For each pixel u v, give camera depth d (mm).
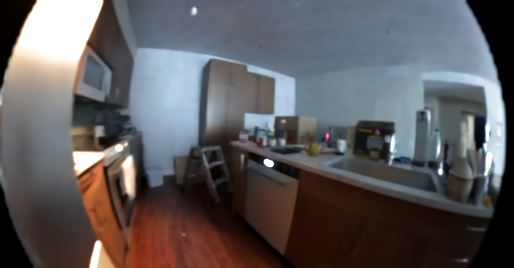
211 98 2504
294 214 891
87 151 632
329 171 675
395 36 1213
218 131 2642
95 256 203
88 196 452
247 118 3640
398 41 1280
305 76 4018
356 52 2090
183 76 2733
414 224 297
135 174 1723
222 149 2719
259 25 1832
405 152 1900
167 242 1062
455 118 1487
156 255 866
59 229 96
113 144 958
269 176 1038
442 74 1204
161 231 1190
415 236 274
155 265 758
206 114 2513
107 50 949
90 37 555
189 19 1606
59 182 152
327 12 1308
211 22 1741
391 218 397
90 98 776
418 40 980
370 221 479
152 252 883
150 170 2268
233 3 1352
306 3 1237
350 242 541
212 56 2989
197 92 2937
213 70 2454
